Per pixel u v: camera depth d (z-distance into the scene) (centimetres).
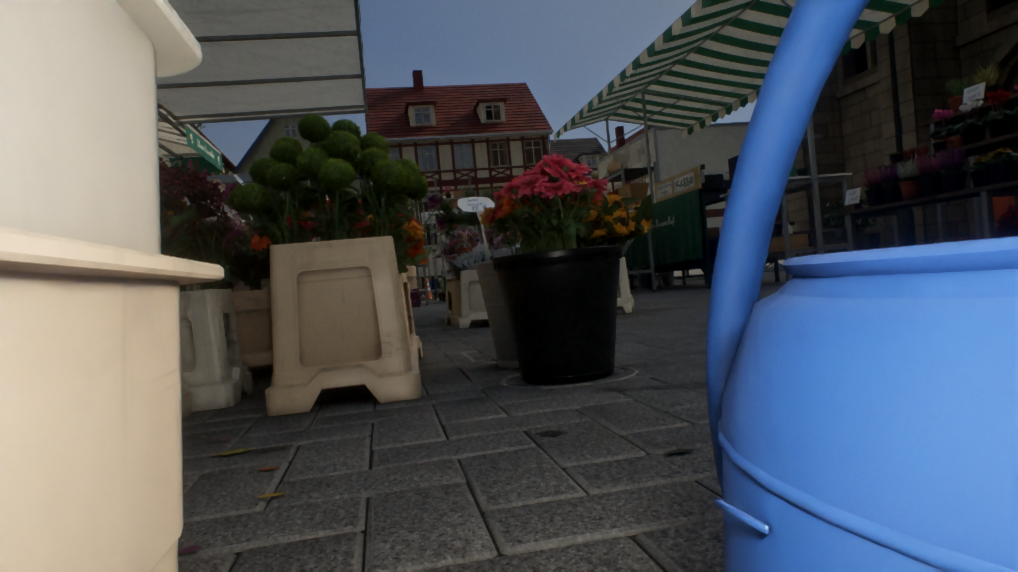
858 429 11.0
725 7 555.5
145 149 19.0
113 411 15.1
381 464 87.1
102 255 12.3
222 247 166.1
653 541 54.6
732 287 24.9
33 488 11.7
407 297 219.8
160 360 18.4
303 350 136.9
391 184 137.1
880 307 11.5
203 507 75.5
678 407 105.5
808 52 20.1
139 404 16.7
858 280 12.7
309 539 62.1
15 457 11.2
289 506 72.6
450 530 61.0
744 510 14.6
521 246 166.6
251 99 727.8
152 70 19.9
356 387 162.8
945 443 9.6
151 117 19.6
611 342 142.0
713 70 722.3
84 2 15.5
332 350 137.8
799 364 12.9
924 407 10.0
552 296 135.6
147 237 18.9
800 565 12.3
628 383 132.4
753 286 24.9
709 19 574.8
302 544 61.0
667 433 89.2
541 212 159.5
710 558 50.5
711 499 62.9
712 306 25.9
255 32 557.7
